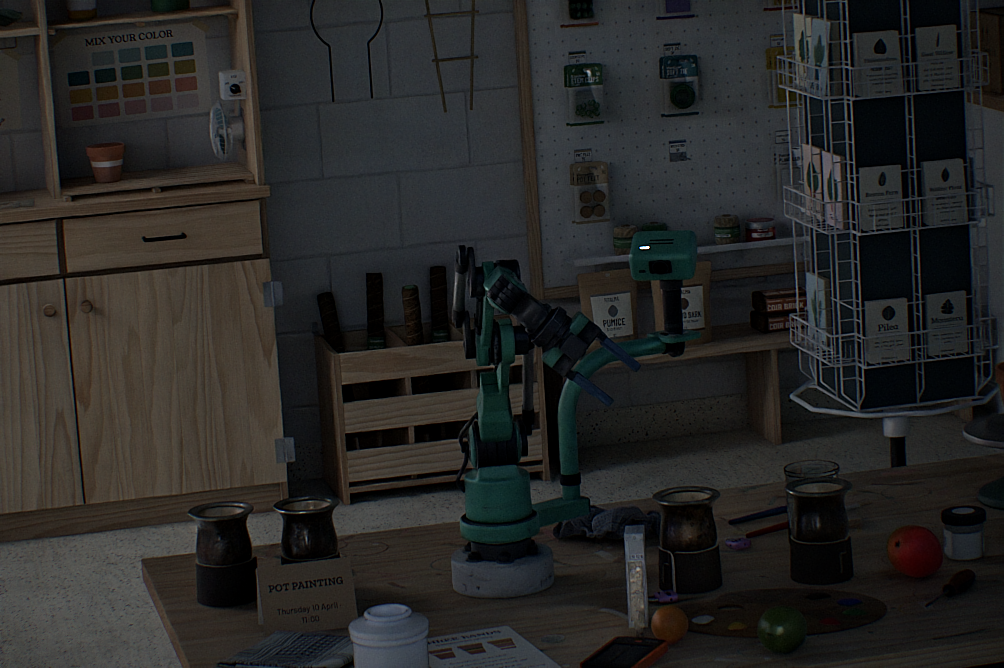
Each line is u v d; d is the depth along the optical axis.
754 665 3.766
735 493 4.620
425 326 7.998
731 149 8.133
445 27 7.927
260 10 7.807
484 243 8.039
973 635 3.823
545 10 7.956
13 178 7.723
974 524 4.148
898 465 6.135
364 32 7.879
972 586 4.039
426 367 7.720
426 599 4.155
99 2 7.707
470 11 7.874
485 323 3.938
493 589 4.131
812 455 7.928
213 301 7.546
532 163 8.002
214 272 7.535
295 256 7.925
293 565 4.044
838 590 4.067
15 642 6.670
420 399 7.729
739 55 8.099
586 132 8.032
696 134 8.104
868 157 5.899
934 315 5.966
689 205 8.129
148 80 7.765
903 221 5.936
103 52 7.727
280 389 7.969
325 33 7.856
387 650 3.708
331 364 7.701
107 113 7.753
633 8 8.011
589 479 7.832
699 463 7.924
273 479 7.650
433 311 7.968
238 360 7.583
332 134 7.900
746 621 3.941
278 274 7.922
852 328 5.963
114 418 7.531
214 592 4.173
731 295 8.222
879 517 4.424
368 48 7.834
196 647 3.992
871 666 3.771
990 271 8.199
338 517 7.605
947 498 4.504
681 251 4.242
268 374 7.606
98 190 7.503
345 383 7.677
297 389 7.980
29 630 6.759
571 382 4.272
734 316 8.233
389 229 7.973
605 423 8.189
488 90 7.980
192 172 7.691
